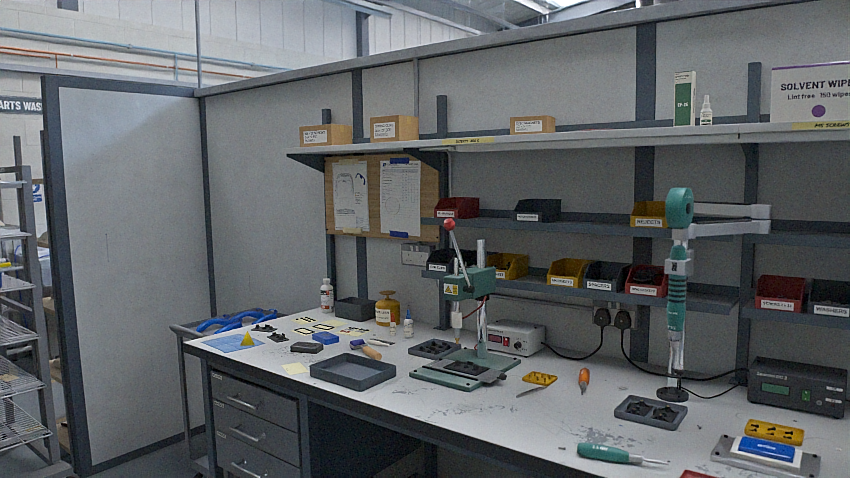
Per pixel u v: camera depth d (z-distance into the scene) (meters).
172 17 5.766
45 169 2.678
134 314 2.991
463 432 1.350
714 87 1.612
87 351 2.807
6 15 4.501
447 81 2.173
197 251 3.266
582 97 1.856
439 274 2.055
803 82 1.276
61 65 4.867
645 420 1.361
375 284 2.508
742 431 1.310
